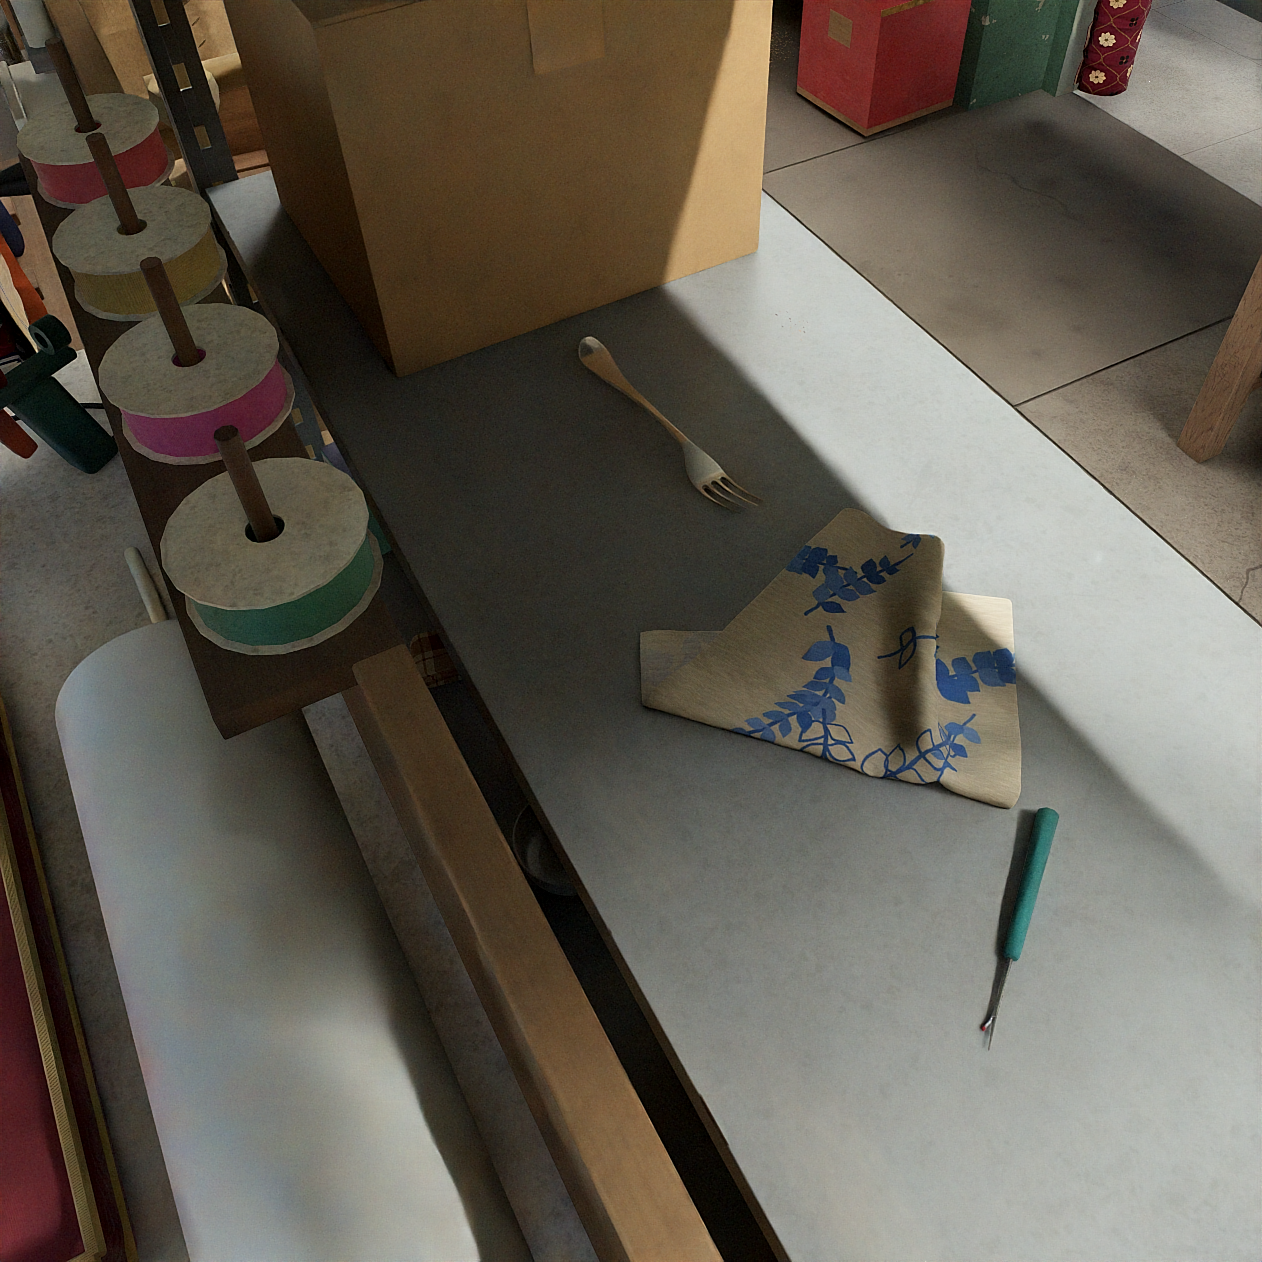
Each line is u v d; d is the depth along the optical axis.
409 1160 0.350
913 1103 0.473
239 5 0.750
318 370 0.790
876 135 2.665
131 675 0.462
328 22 0.597
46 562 0.832
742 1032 0.493
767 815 0.560
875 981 0.506
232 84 1.107
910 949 0.515
